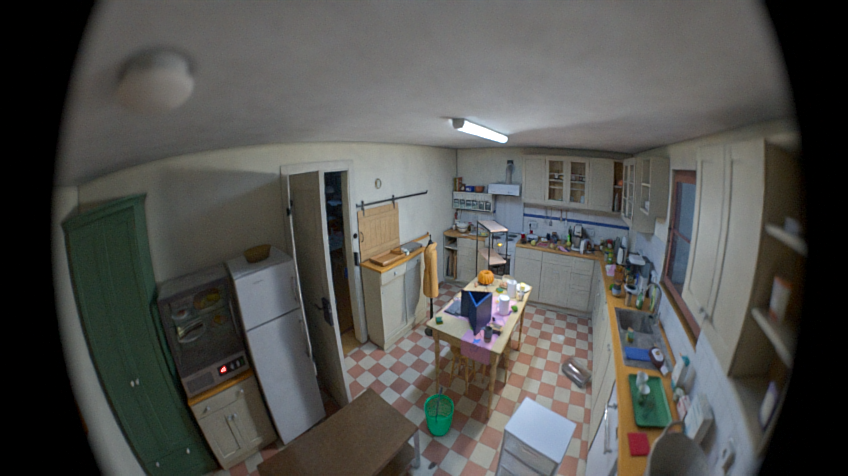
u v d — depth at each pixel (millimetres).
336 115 1434
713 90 343
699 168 654
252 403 1487
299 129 1663
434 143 3898
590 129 1752
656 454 512
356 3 412
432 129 2376
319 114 1333
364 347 3208
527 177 4001
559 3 376
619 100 872
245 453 1373
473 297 2326
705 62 266
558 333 3209
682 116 721
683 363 796
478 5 442
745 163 266
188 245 1362
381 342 3203
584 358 2614
